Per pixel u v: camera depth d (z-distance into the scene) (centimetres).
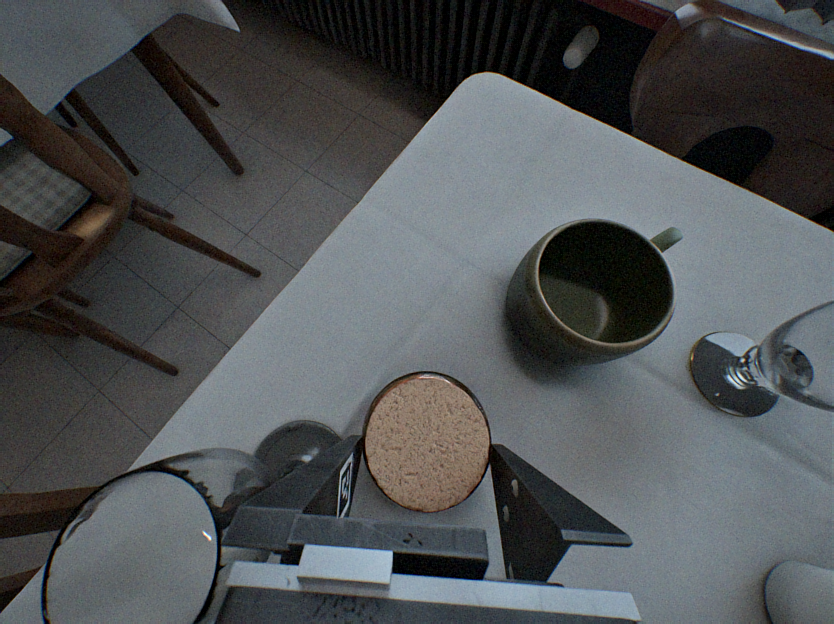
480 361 27.2
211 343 105.2
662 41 31.0
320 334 28.1
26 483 94.1
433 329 28.1
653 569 22.7
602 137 33.7
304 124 131.1
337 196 120.8
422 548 8.3
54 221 64.7
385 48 113.1
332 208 119.3
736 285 28.7
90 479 94.1
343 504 14.6
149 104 135.9
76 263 64.6
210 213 119.7
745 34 29.3
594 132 34.0
